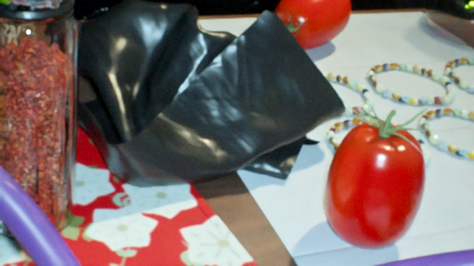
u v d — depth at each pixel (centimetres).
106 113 51.0
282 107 47.6
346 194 40.3
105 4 186.6
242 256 40.9
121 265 39.1
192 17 46.7
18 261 38.4
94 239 40.6
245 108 46.8
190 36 46.3
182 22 47.0
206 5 190.3
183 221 42.8
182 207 43.9
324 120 49.3
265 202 45.6
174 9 50.1
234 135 46.2
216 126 46.3
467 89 62.1
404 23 73.8
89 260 39.1
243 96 46.9
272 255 41.6
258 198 45.9
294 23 62.1
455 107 59.7
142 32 49.6
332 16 62.8
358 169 39.6
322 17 62.3
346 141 40.7
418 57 67.1
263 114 47.0
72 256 32.4
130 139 45.3
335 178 40.9
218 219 43.4
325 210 42.6
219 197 45.6
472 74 65.5
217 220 43.3
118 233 41.2
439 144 53.4
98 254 39.6
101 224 41.7
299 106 48.1
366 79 62.0
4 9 33.5
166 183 44.0
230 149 45.9
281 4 63.0
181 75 46.5
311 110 48.5
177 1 190.3
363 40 68.9
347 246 43.0
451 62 65.6
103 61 47.7
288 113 47.7
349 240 41.8
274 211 45.0
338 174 40.7
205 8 189.9
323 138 53.0
